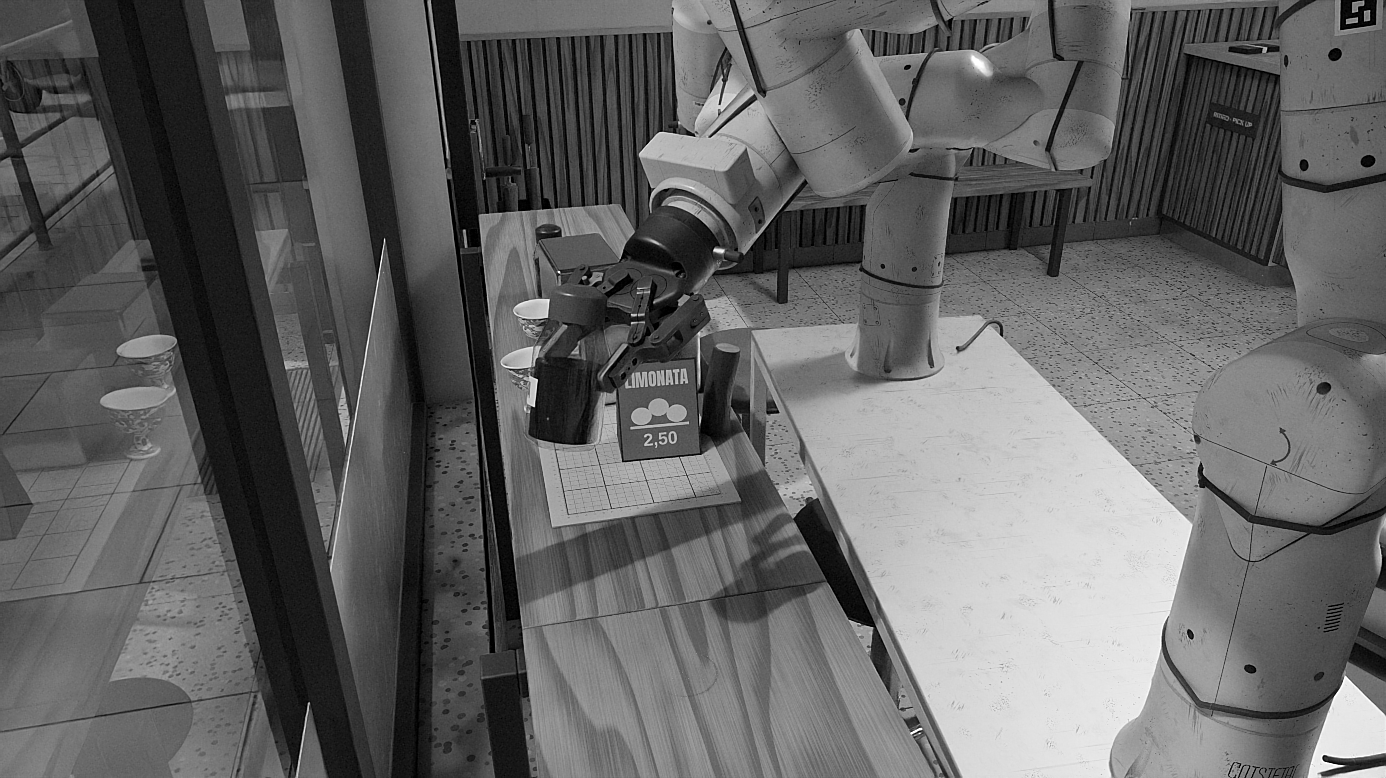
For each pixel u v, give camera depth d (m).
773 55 0.787
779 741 0.842
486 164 4.253
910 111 1.092
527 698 2.288
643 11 4.127
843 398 1.510
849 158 0.833
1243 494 0.687
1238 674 0.744
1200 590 0.754
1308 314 0.729
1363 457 0.619
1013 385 1.542
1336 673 0.738
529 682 0.909
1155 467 3.148
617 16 4.113
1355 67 0.638
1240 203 4.543
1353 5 0.629
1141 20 4.640
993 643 1.025
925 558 1.154
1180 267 4.744
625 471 1.224
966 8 0.736
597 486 1.195
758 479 1.210
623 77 4.221
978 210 4.881
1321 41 0.649
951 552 1.163
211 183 0.704
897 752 0.830
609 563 1.064
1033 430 1.417
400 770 1.343
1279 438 0.655
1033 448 1.372
